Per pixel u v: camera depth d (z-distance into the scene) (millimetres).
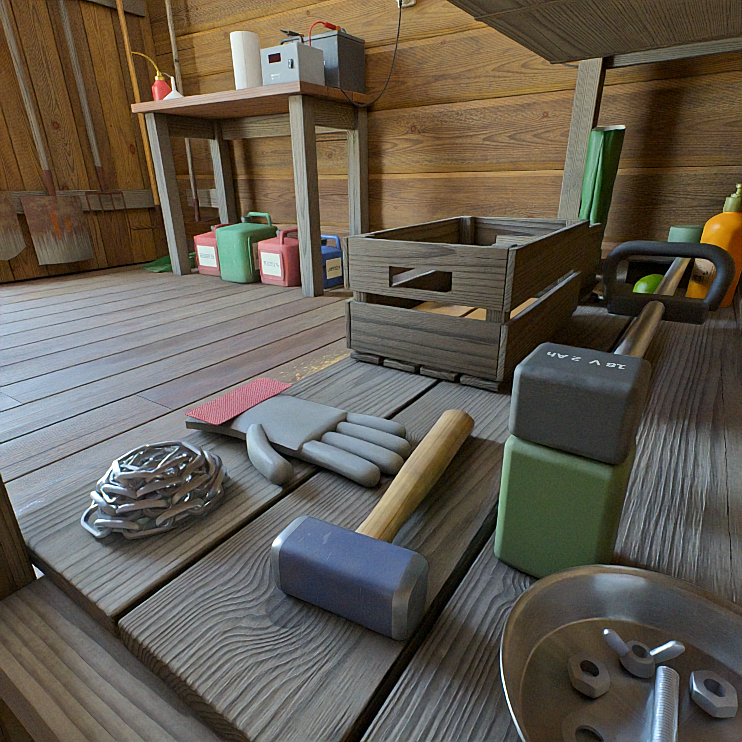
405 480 392
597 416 271
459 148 1878
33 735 316
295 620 305
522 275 579
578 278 871
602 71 1433
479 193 1887
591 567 288
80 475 816
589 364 288
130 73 2489
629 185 1602
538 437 296
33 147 2275
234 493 427
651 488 428
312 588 303
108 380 1196
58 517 401
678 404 581
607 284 723
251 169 2522
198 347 1426
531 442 306
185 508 382
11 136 2201
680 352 746
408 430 528
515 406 299
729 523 386
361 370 693
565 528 304
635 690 251
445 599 330
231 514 400
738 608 262
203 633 298
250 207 2612
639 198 1598
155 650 288
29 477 813
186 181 2838
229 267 2276
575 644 274
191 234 2967
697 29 1002
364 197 2135
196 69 2517
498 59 1705
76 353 1383
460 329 612
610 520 288
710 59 1404
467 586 328
